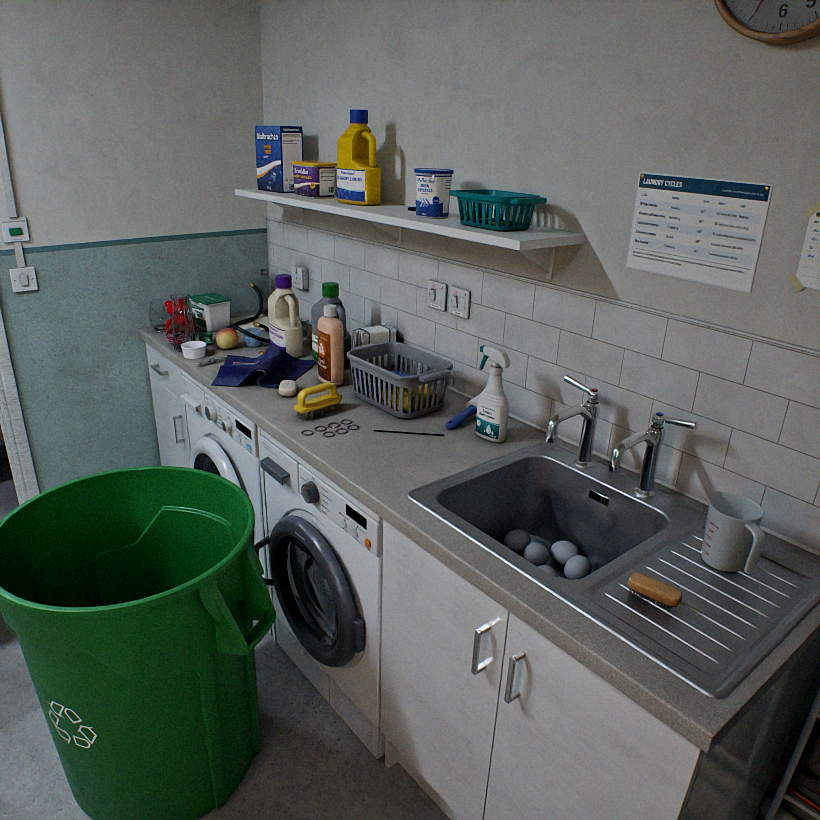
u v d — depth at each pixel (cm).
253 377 218.4
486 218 173.6
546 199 159.6
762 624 113.2
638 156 145.8
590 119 153.1
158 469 183.5
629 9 138.9
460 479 157.9
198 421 238.7
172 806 160.7
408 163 207.3
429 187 177.5
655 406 156.1
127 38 230.2
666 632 111.1
